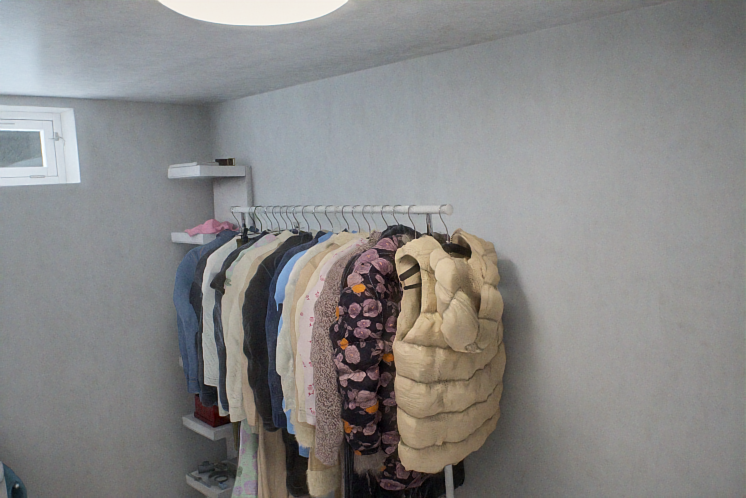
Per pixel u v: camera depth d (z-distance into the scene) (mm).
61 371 2640
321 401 1730
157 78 2274
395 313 1701
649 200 1625
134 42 1705
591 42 1684
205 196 3113
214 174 2751
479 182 2001
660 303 1636
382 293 1681
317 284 1787
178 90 2577
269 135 2767
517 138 1884
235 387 2106
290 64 2141
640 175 1634
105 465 2801
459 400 1702
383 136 2277
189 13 1181
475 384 1733
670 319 1622
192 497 3140
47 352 2595
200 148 3078
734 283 1502
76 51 1770
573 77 1733
